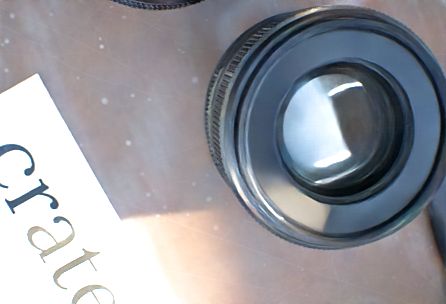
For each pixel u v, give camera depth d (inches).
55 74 8.94
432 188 7.76
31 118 8.94
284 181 7.64
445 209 9.55
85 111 9.09
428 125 7.79
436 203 9.55
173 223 9.54
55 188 9.15
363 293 10.20
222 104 7.55
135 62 9.09
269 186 7.59
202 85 9.28
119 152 9.26
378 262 10.15
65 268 9.36
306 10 7.51
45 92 8.91
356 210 7.83
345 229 7.81
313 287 10.05
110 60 9.03
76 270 9.39
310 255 9.95
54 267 9.33
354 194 8.00
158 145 9.33
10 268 9.23
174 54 9.15
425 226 10.18
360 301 10.22
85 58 8.97
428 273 10.33
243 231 9.73
